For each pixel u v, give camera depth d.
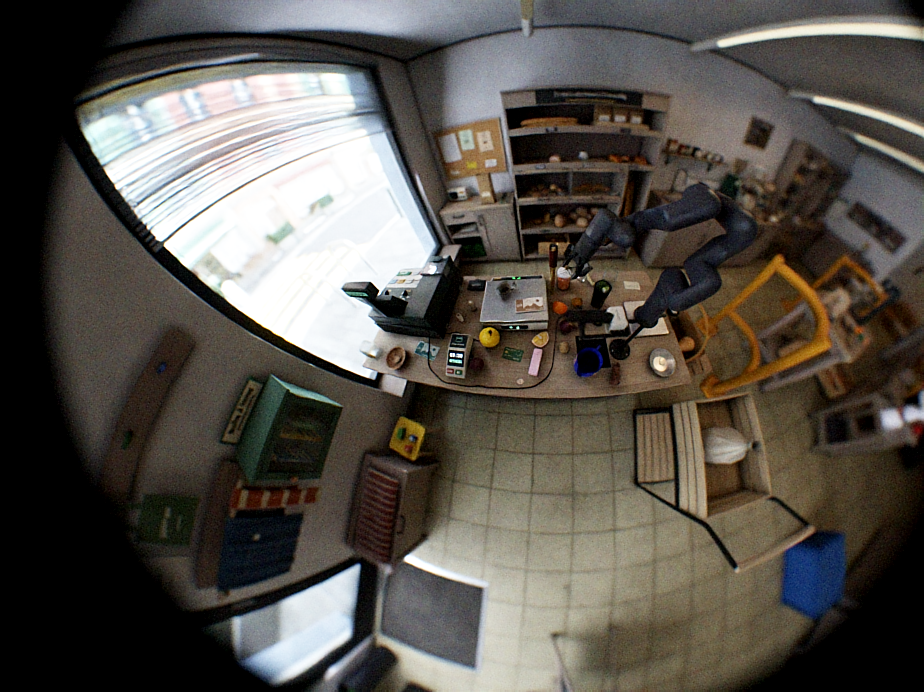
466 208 1.865
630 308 0.787
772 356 0.807
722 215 0.342
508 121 1.292
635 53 0.854
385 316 0.726
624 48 0.844
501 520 0.671
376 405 0.930
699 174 1.546
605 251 2.231
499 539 0.570
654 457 0.766
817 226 1.060
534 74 1.136
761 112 0.767
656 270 2.075
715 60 0.642
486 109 1.396
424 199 1.726
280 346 0.470
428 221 1.870
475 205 1.887
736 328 1.304
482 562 0.440
